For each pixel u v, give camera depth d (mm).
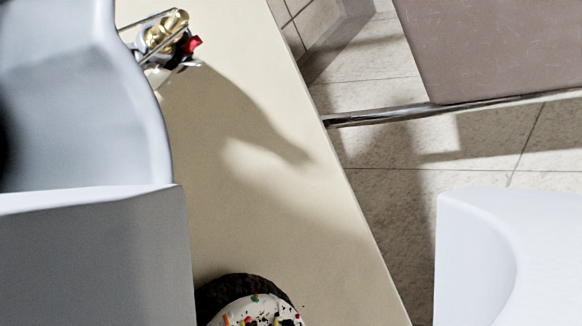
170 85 298
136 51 253
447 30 697
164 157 171
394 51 1430
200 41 265
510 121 1044
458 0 668
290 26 1548
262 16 348
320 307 394
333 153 403
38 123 185
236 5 331
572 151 923
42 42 166
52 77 171
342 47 1561
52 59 165
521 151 969
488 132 1042
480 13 670
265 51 350
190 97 308
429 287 814
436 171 1009
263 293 328
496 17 667
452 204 56
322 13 1649
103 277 62
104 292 62
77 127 180
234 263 334
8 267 51
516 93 723
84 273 59
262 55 348
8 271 51
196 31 310
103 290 62
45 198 62
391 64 1382
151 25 264
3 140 196
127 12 277
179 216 87
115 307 64
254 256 346
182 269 88
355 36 1587
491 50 695
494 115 1075
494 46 691
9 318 51
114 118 172
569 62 674
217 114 322
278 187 361
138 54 254
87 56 160
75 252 58
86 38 157
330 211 401
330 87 1402
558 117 1003
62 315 57
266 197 353
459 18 682
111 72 163
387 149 1114
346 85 1380
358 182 1065
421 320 775
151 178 172
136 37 260
